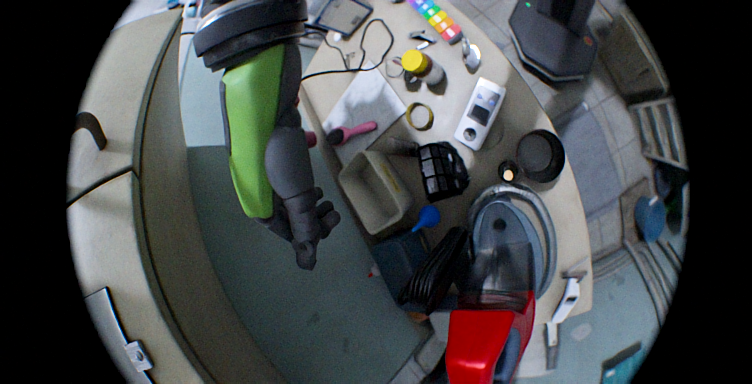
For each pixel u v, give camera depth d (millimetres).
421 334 567
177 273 82
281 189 93
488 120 305
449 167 356
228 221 360
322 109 639
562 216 264
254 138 75
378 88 461
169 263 74
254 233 395
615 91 337
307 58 804
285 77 70
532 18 437
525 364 464
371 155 459
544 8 334
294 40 68
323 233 162
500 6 634
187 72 341
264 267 380
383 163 476
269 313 338
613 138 454
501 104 293
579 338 362
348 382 355
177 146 195
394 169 499
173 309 50
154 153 83
